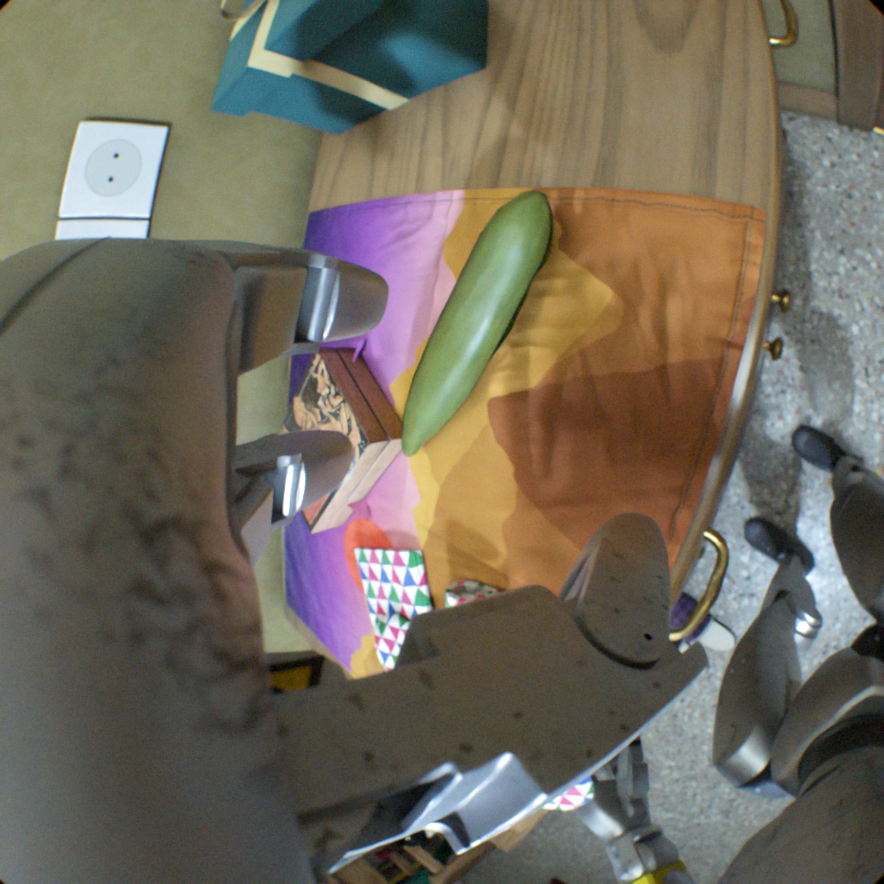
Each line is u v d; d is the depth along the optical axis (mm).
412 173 266
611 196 179
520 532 244
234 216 332
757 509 810
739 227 140
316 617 439
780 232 576
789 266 681
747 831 731
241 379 399
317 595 428
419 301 276
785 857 91
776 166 121
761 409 785
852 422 630
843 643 636
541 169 202
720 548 240
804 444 700
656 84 146
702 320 161
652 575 64
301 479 129
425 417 248
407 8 155
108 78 185
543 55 182
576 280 200
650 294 176
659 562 69
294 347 105
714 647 876
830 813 91
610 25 148
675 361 173
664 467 183
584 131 180
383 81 230
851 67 274
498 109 211
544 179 202
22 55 105
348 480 299
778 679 324
